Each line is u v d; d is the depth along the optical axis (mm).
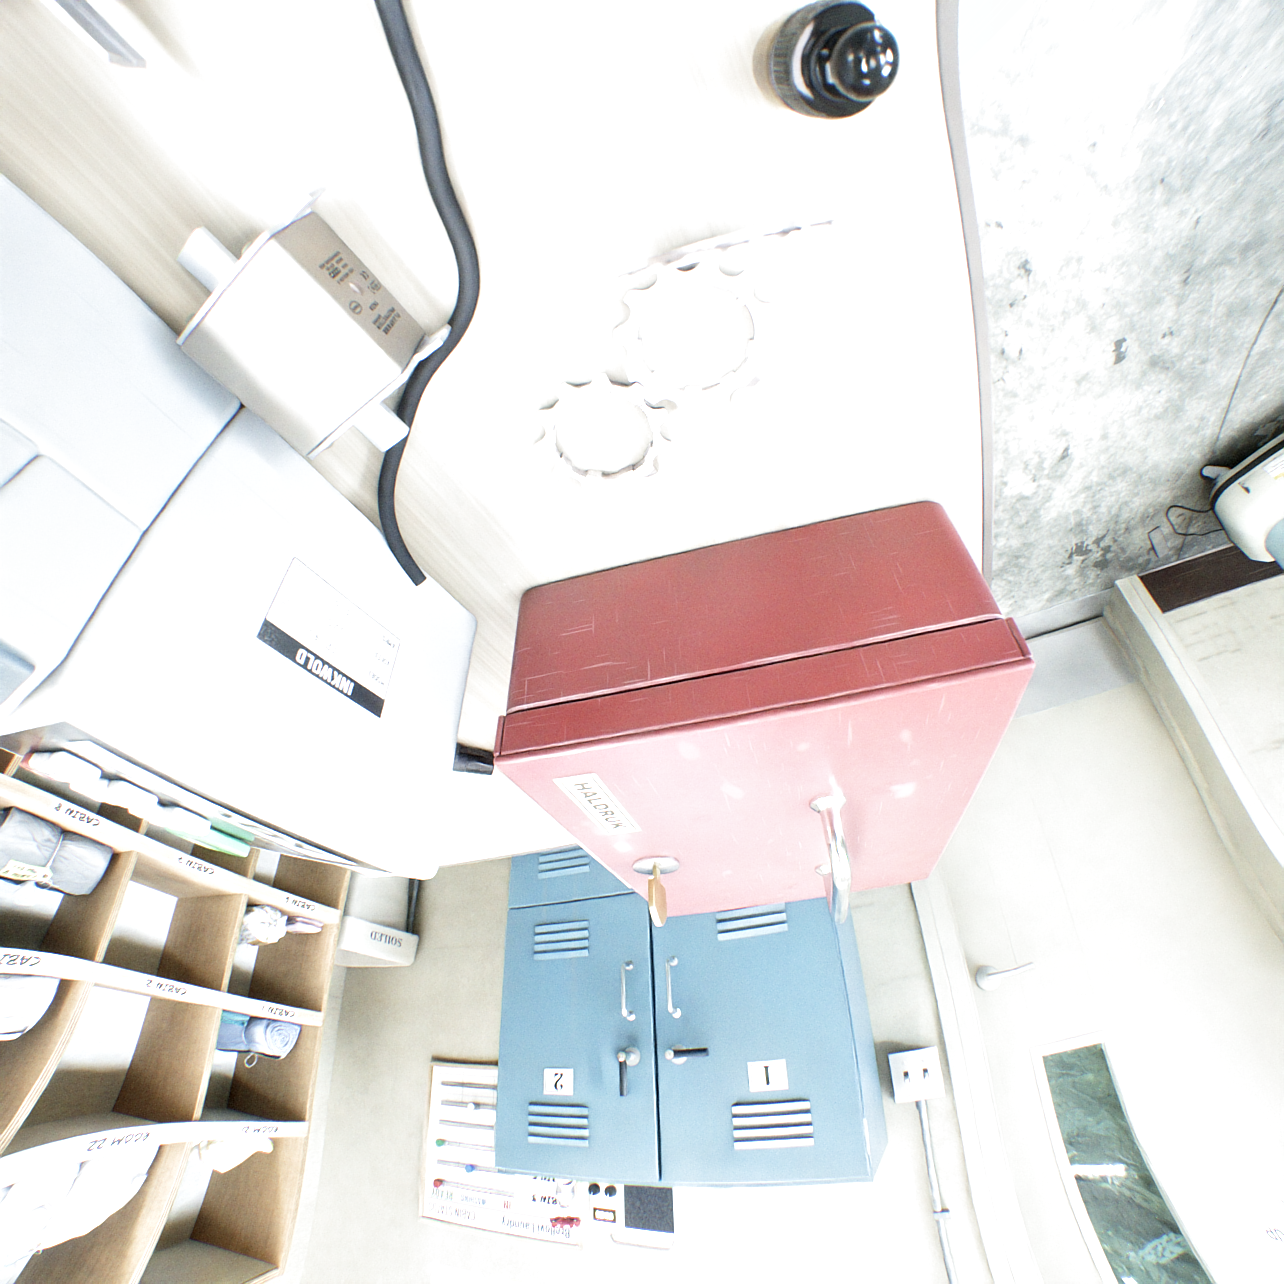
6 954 850
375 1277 1319
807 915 1101
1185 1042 1025
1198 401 1073
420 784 190
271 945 1705
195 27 94
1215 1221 893
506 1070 1160
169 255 128
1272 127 705
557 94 110
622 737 186
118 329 123
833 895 233
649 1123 986
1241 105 685
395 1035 1795
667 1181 907
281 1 92
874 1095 1038
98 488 113
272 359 132
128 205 116
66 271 112
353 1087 1732
